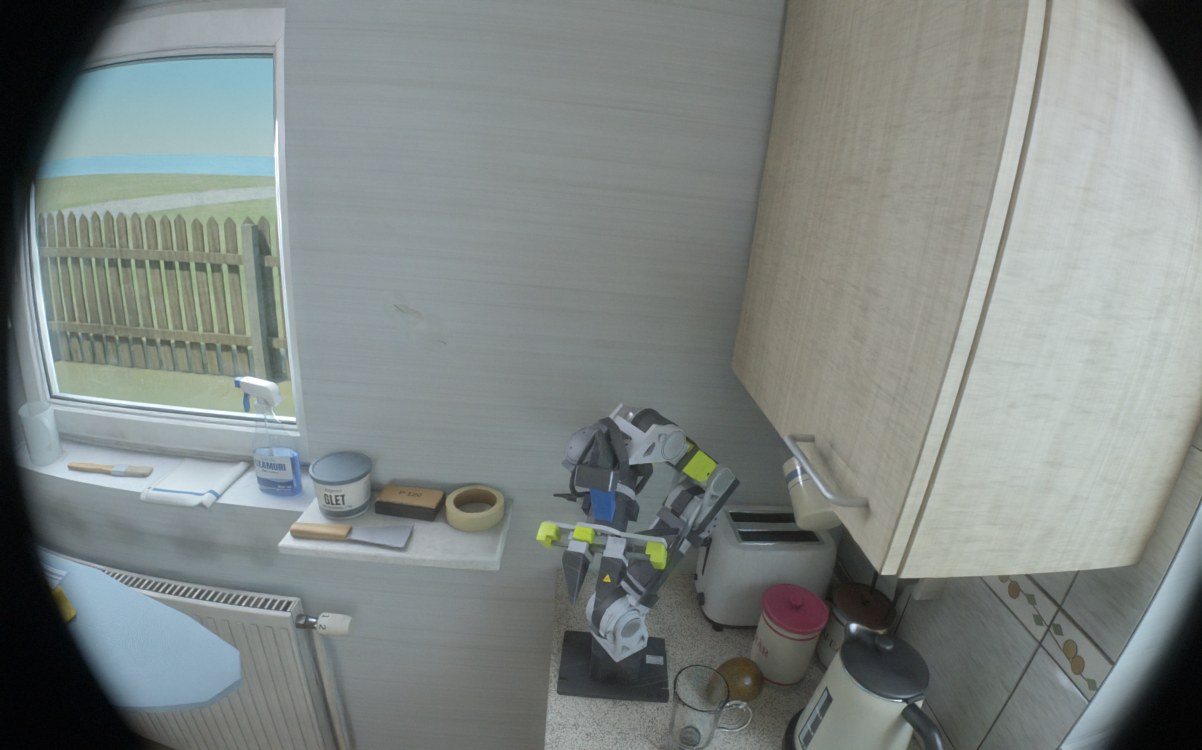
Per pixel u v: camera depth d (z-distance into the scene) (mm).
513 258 893
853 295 534
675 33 796
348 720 1233
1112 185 345
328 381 943
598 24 785
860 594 875
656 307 936
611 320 939
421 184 845
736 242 908
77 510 1001
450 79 797
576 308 928
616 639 797
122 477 1026
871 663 656
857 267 529
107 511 1005
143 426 1092
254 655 1039
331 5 747
